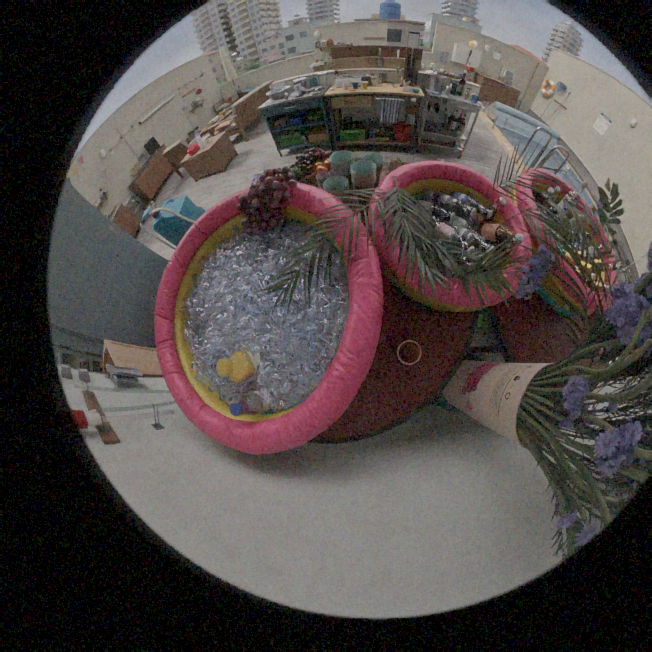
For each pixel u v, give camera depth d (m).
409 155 1.985
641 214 0.950
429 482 0.349
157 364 0.734
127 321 0.751
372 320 0.395
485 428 0.663
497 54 1.831
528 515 0.112
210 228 0.519
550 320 0.618
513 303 0.642
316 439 0.483
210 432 0.279
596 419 0.074
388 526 0.189
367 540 0.146
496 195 0.583
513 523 0.111
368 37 2.056
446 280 0.422
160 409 0.335
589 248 0.600
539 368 0.309
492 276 0.304
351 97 1.307
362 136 1.822
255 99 1.985
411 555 0.100
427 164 0.598
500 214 0.615
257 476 0.285
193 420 0.282
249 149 2.157
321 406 0.327
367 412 0.522
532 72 1.863
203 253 0.551
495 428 0.346
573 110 1.625
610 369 0.089
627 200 1.221
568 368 0.191
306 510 0.214
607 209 0.507
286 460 0.410
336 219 0.479
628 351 0.068
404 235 0.488
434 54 2.421
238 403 0.327
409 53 0.971
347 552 0.108
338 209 0.462
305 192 0.511
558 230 0.248
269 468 0.341
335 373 0.353
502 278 0.268
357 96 1.299
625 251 1.528
